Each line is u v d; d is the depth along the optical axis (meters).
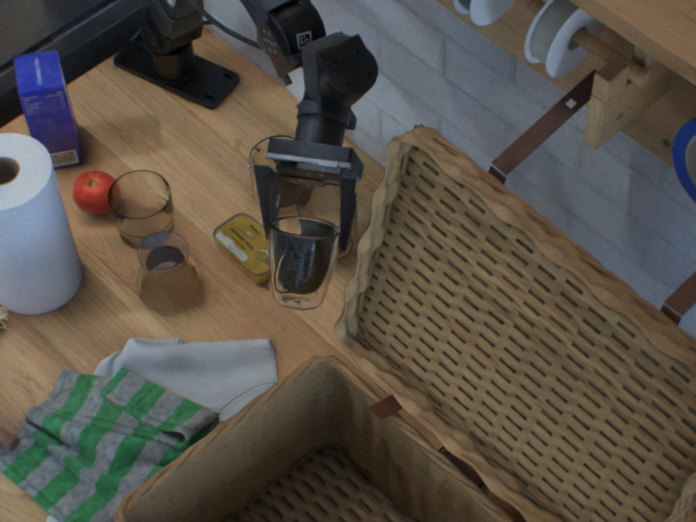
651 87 1.469
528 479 1.570
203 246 2.039
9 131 2.167
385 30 1.896
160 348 1.896
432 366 1.620
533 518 1.551
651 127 1.566
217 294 1.992
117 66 2.234
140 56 2.236
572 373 1.468
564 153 1.756
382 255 1.618
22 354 1.941
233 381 1.907
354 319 1.684
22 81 1.997
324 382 1.731
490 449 1.599
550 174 1.807
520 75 1.728
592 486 1.505
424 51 1.855
